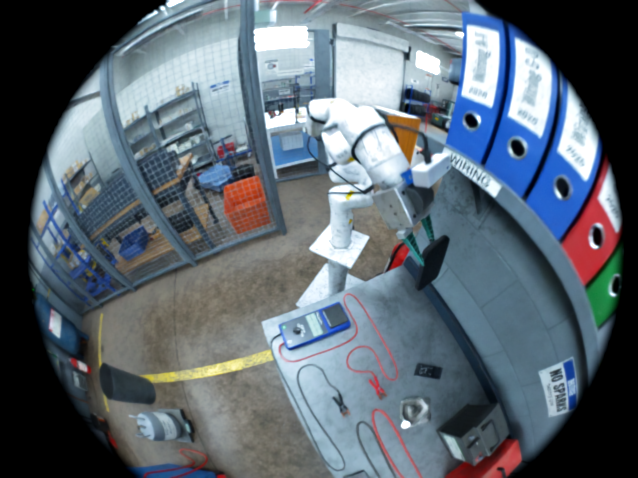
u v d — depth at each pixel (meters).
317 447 0.368
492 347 0.426
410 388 0.498
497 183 0.176
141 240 1.311
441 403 0.435
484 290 0.455
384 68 5.028
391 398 0.482
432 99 6.830
